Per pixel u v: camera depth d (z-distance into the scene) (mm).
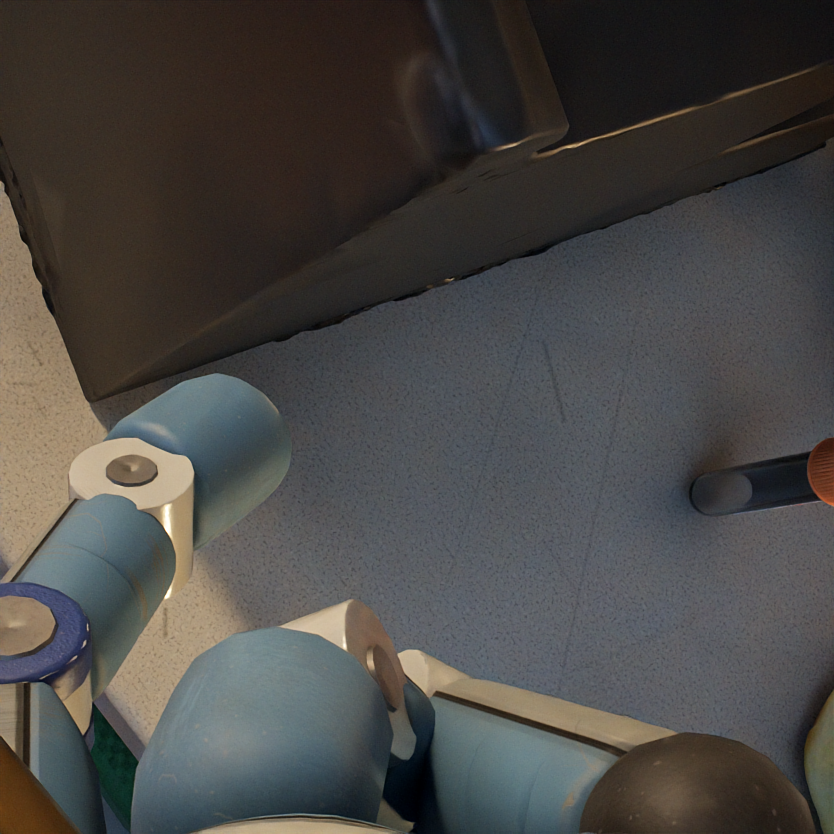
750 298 481
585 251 462
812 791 453
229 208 269
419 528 431
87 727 189
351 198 226
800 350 485
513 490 443
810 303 488
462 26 190
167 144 286
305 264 250
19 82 358
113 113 307
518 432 446
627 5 225
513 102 192
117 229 329
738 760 129
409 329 438
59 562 194
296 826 120
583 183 285
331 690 139
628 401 460
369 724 140
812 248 491
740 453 472
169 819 130
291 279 262
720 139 302
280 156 243
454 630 431
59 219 366
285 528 418
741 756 129
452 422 439
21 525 393
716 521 466
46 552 196
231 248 275
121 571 198
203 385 226
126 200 318
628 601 452
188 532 214
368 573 424
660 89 225
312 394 425
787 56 234
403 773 158
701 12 229
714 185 466
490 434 443
